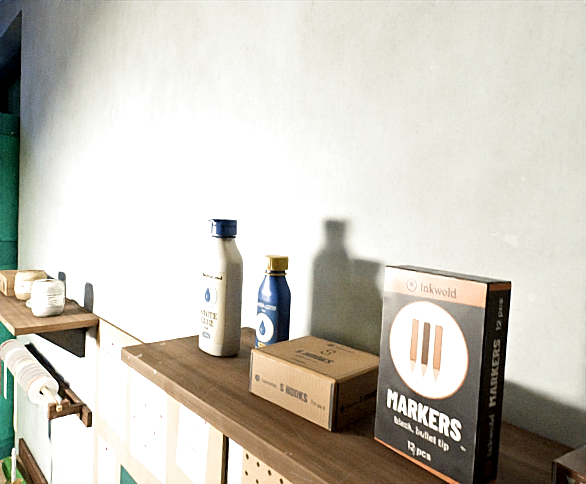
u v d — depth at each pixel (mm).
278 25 645
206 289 554
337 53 561
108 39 1136
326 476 309
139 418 975
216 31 766
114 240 1108
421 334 326
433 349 317
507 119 408
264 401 425
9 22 2037
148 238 965
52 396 1255
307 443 352
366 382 400
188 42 837
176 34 871
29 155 1758
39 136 1644
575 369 369
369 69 524
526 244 397
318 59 586
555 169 379
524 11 397
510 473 324
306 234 603
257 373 436
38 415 1660
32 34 1720
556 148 379
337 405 371
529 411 395
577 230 367
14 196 1903
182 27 854
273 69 654
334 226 566
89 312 1218
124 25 1060
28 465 1709
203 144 798
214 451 754
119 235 1084
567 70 372
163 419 891
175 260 875
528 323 395
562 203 375
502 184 412
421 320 326
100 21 1178
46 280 1175
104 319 1153
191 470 810
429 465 320
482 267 426
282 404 411
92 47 1223
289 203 629
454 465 304
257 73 682
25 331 1046
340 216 558
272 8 655
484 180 424
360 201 535
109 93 1131
